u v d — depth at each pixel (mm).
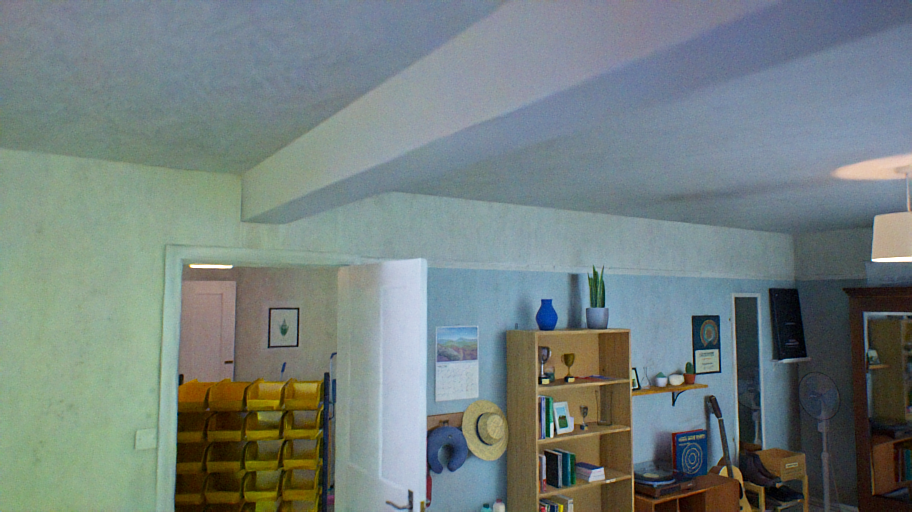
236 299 6069
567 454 3760
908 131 2283
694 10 921
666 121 2163
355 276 3175
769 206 4073
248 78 1754
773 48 966
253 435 3954
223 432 3924
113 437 2727
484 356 3809
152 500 2793
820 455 5458
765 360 5386
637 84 1127
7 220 2572
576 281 4257
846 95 1887
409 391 2695
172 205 2914
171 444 2837
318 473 4206
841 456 5315
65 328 2657
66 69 1689
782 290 5526
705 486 4239
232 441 4208
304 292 6439
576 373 4158
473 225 3827
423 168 1841
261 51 1564
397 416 2790
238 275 6094
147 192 2861
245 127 2248
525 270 4016
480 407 3742
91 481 2673
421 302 2663
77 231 2703
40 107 2021
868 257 5207
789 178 3152
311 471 4263
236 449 4208
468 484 3690
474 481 3714
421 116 1596
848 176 3099
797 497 5005
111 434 2723
